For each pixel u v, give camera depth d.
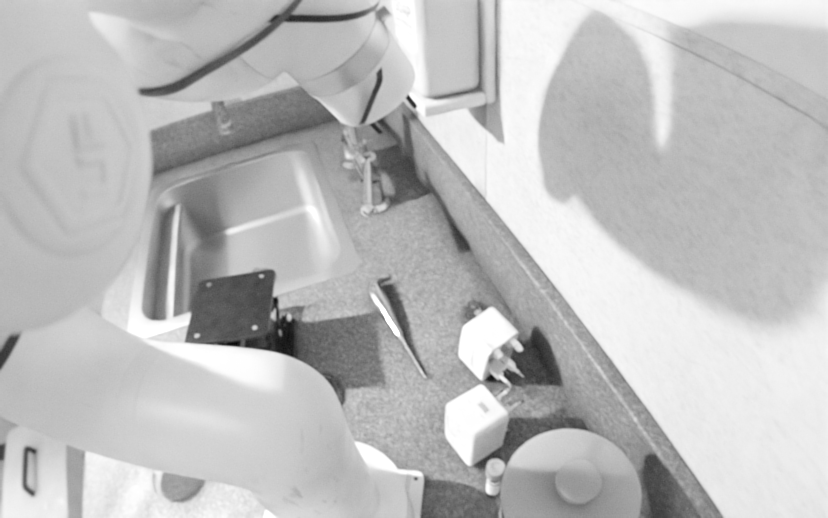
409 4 0.406
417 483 0.444
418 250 0.698
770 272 0.225
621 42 0.281
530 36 0.383
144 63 0.174
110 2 0.116
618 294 0.385
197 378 0.223
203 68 0.199
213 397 0.215
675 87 0.252
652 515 0.383
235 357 0.236
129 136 0.091
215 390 0.218
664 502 0.358
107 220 0.085
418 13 0.404
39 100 0.065
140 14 0.136
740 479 0.282
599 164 0.355
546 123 0.411
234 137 0.962
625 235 0.352
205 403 0.214
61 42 0.071
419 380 0.539
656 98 0.271
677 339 0.323
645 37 0.259
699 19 0.216
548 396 0.511
